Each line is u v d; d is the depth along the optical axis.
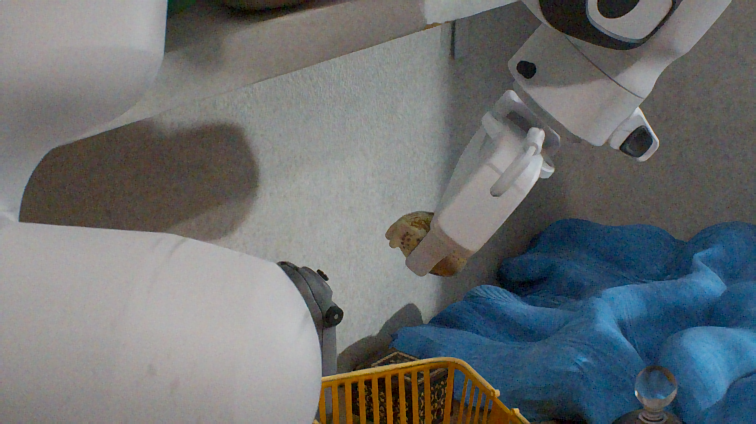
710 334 1.268
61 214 1.089
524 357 1.313
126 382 0.597
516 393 1.306
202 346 0.600
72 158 1.085
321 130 1.288
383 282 1.404
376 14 1.084
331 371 1.256
